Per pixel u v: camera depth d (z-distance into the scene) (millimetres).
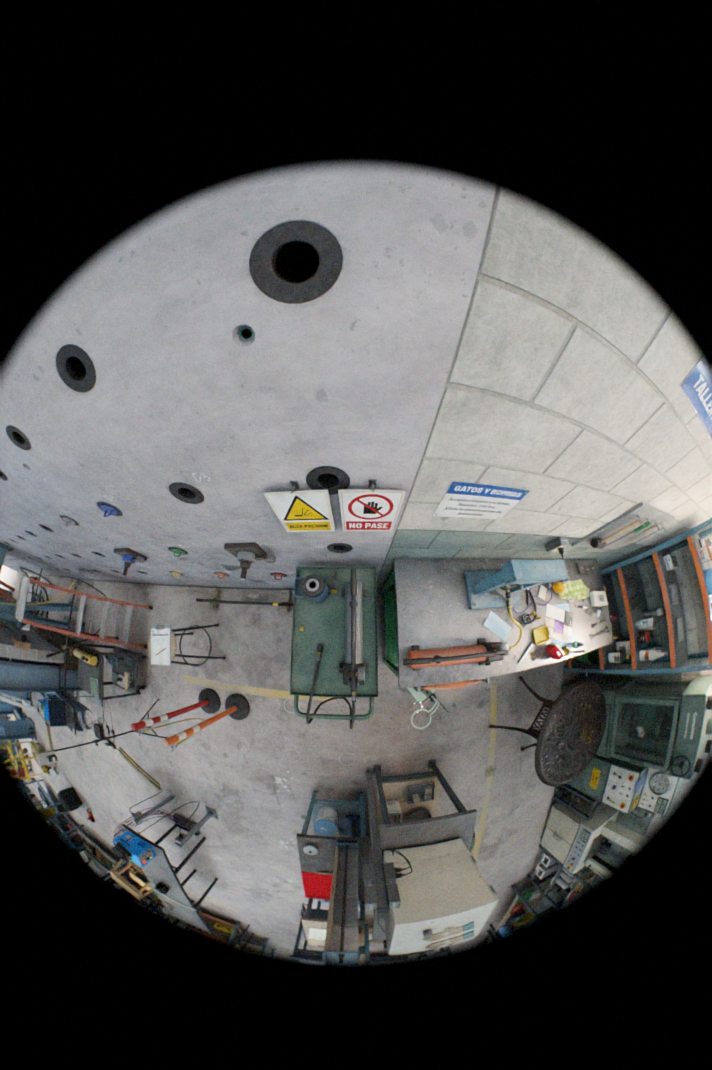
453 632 1055
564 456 413
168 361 216
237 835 1073
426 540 974
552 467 462
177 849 797
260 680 1718
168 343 186
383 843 677
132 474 458
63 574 1851
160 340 174
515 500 633
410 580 1153
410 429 419
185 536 893
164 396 279
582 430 323
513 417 349
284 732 1560
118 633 1786
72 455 303
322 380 314
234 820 1154
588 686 990
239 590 2003
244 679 1715
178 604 1940
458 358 258
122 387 220
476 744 1485
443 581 1150
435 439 440
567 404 277
